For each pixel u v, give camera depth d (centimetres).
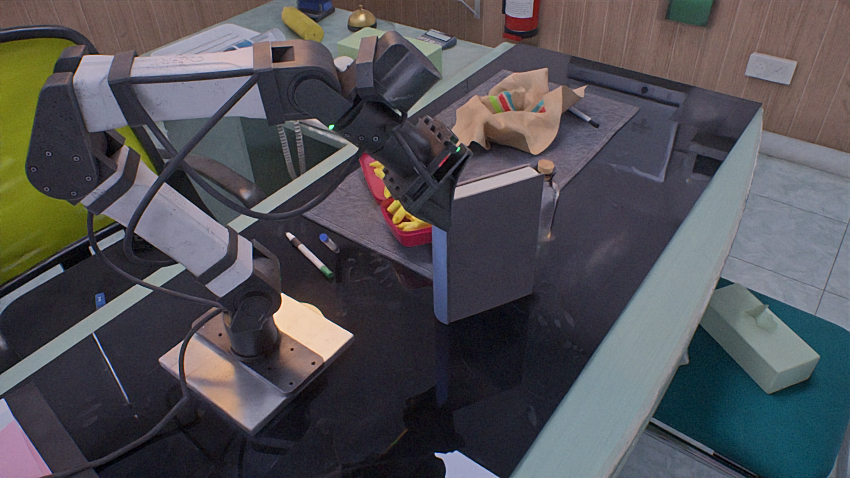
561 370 84.8
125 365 87.9
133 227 58.5
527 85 136.3
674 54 258.7
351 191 117.2
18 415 81.0
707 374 118.4
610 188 116.0
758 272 204.9
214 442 78.0
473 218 81.7
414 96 66.5
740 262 208.8
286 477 74.2
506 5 275.9
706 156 123.0
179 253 72.7
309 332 89.5
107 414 81.7
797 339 116.1
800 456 105.5
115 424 80.5
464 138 127.6
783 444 107.2
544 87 134.6
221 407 80.3
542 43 292.8
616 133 130.7
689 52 254.6
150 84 60.2
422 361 86.7
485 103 132.3
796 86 237.2
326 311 94.6
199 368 85.2
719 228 107.5
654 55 264.0
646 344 88.7
